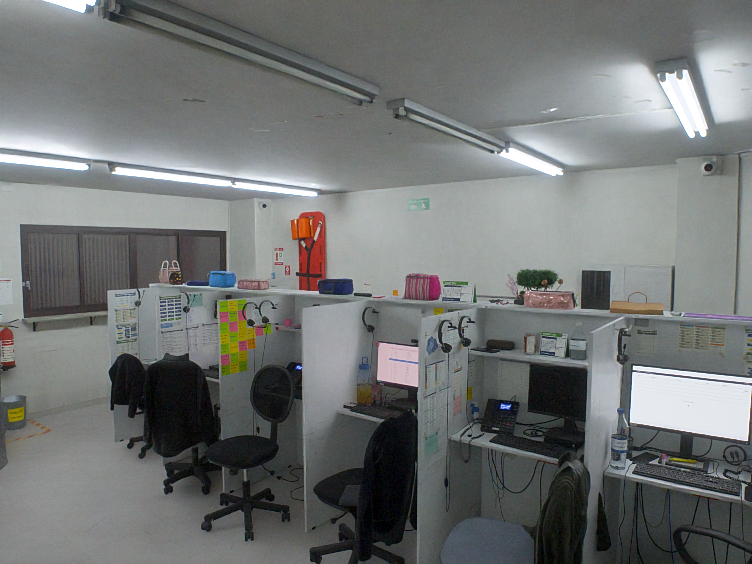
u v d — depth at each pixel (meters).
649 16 1.582
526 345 2.908
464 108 2.687
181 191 6.210
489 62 2.023
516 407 2.976
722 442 2.468
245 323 3.836
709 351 2.487
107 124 2.936
